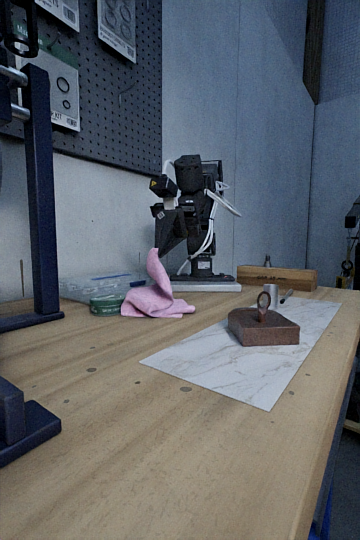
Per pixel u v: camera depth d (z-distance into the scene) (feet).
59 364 1.023
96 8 2.378
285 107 6.748
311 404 0.792
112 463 0.580
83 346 1.193
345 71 8.870
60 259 2.353
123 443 0.636
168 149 3.371
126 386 0.878
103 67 2.473
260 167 5.755
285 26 7.378
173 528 0.454
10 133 1.916
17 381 0.901
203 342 1.247
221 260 4.680
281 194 6.995
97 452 0.609
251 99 5.159
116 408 0.765
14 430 0.576
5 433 0.568
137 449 0.618
